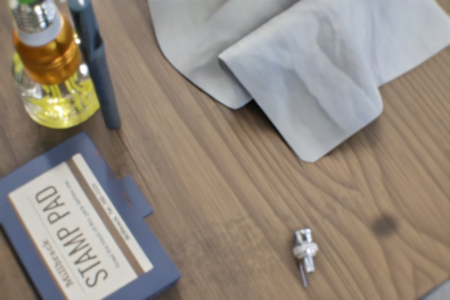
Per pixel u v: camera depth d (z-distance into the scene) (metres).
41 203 0.404
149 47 0.477
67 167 0.415
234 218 0.421
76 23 0.331
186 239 0.414
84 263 0.388
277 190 0.429
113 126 0.444
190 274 0.405
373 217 0.422
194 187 0.430
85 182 0.411
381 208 0.424
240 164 0.437
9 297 0.396
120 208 0.404
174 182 0.431
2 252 0.409
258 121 0.451
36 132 0.446
